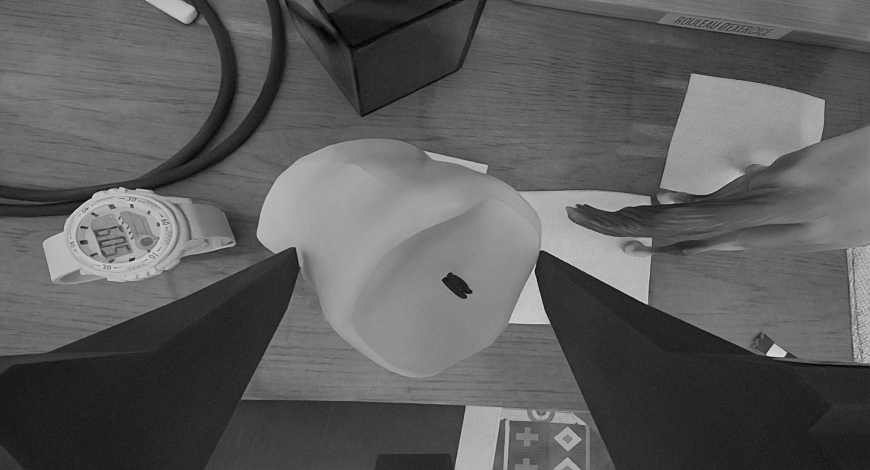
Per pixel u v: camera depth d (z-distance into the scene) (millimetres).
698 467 68
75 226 170
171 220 176
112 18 244
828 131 293
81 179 230
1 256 220
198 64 246
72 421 58
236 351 94
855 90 301
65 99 235
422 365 116
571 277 105
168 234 175
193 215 186
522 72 272
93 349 70
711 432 65
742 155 282
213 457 756
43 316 219
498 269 123
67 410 57
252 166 242
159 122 239
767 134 287
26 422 51
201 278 230
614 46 283
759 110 288
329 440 782
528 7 279
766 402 56
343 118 253
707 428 66
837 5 291
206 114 243
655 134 278
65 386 56
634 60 283
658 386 75
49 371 54
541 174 264
